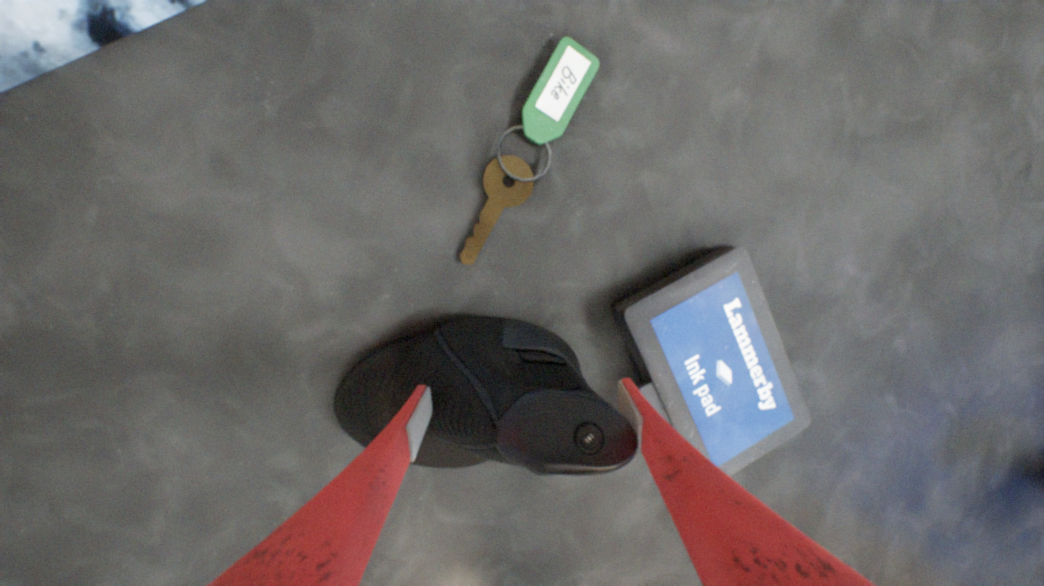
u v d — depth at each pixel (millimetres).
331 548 73
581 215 182
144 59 145
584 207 182
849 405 223
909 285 223
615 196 185
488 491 187
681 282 178
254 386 163
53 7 136
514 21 168
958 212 225
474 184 172
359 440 168
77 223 146
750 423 192
